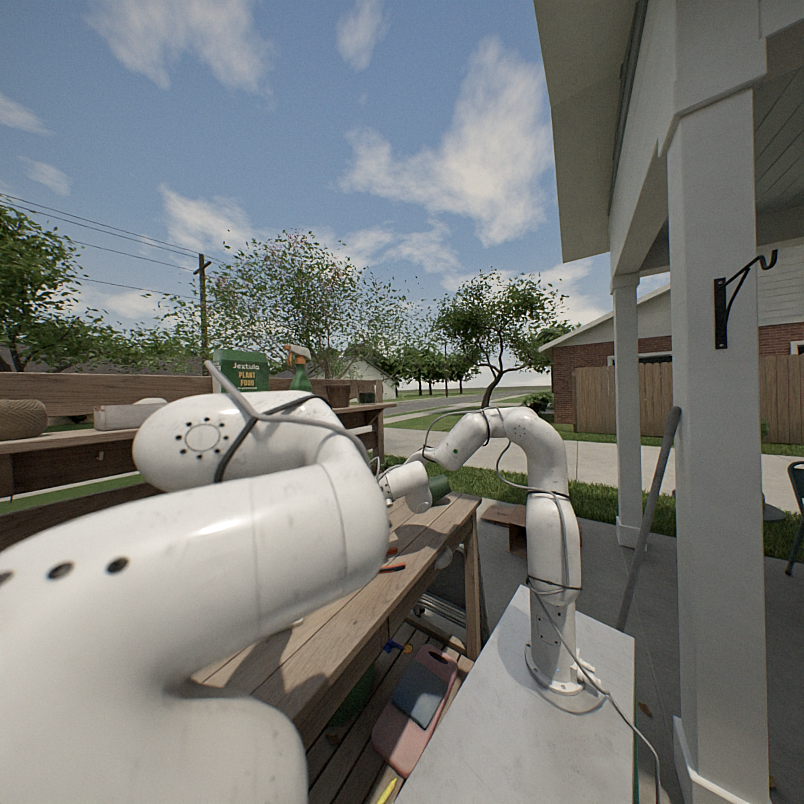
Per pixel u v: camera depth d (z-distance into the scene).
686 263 0.753
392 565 0.650
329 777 0.737
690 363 0.753
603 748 0.456
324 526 0.139
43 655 0.079
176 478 0.180
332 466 0.172
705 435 0.740
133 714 0.087
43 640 0.081
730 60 0.687
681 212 0.765
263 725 0.117
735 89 0.688
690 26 0.731
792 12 0.636
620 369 2.111
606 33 1.228
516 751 0.456
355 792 0.708
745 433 0.699
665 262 1.943
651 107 0.985
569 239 2.509
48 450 0.498
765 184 1.419
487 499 3.072
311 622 0.509
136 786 0.078
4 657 0.076
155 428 0.178
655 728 0.995
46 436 0.446
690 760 0.795
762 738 0.695
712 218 0.723
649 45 0.988
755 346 0.686
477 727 0.490
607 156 1.877
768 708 1.044
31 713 0.072
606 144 1.817
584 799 0.401
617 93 1.589
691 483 0.758
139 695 0.091
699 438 0.747
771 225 1.666
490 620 1.477
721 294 0.715
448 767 0.439
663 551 2.030
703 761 0.757
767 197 1.522
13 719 0.070
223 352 0.675
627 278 2.060
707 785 0.744
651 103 0.984
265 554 0.121
